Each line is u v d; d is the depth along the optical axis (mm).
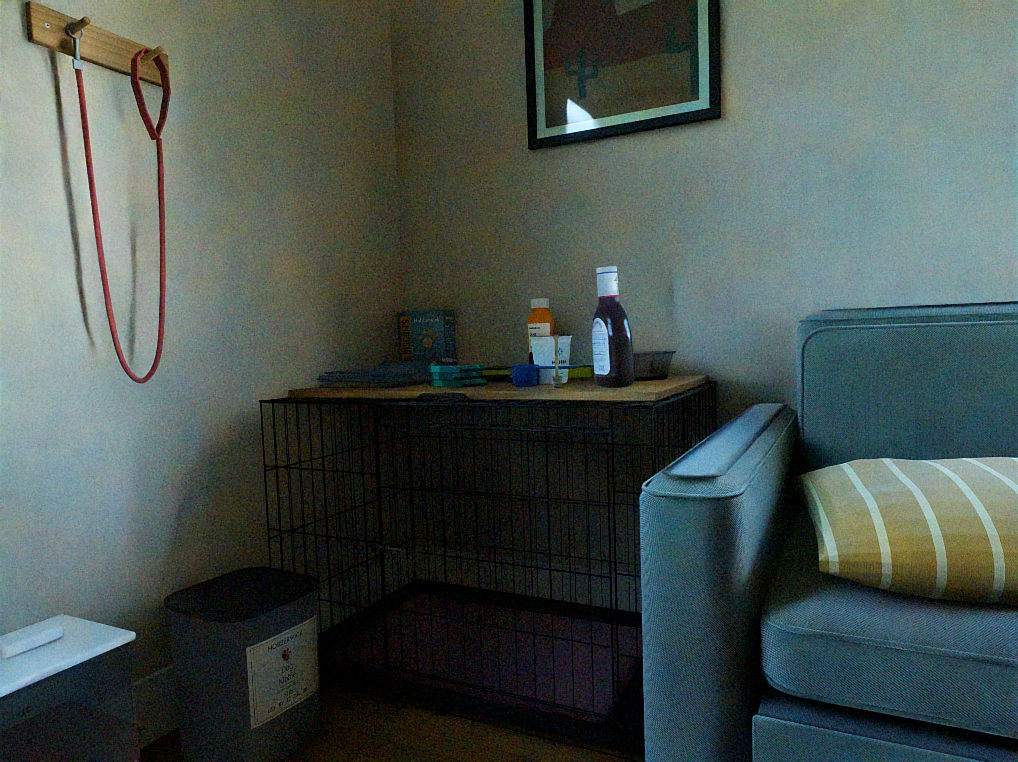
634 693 1446
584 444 1837
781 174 1600
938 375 1133
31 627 1025
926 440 1145
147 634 1355
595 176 1802
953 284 1465
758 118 1613
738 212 1649
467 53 1943
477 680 1497
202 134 1467
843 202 1547
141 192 1343
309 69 1752
